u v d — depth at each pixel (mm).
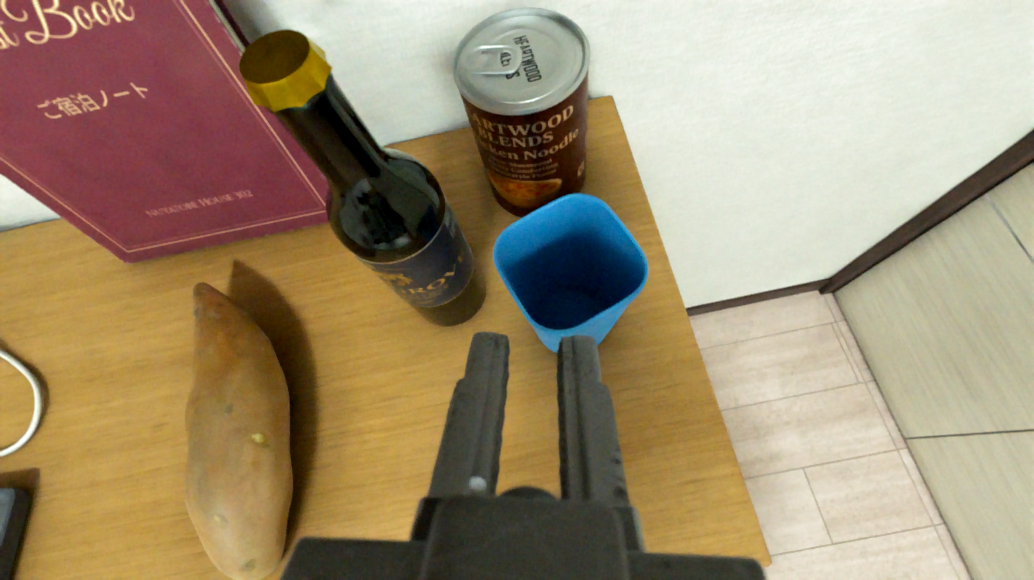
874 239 852
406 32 300
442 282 241
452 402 108
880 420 969
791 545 903
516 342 298
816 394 1003
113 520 283
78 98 249
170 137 274
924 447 891
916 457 918
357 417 291
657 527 249
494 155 269
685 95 403
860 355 1023
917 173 629
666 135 450
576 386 114
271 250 347
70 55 232
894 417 956
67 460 301
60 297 353
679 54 359
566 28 245
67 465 300
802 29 358
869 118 487
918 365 863
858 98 452
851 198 666
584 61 236
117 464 297
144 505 285
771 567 893
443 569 52
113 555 275
